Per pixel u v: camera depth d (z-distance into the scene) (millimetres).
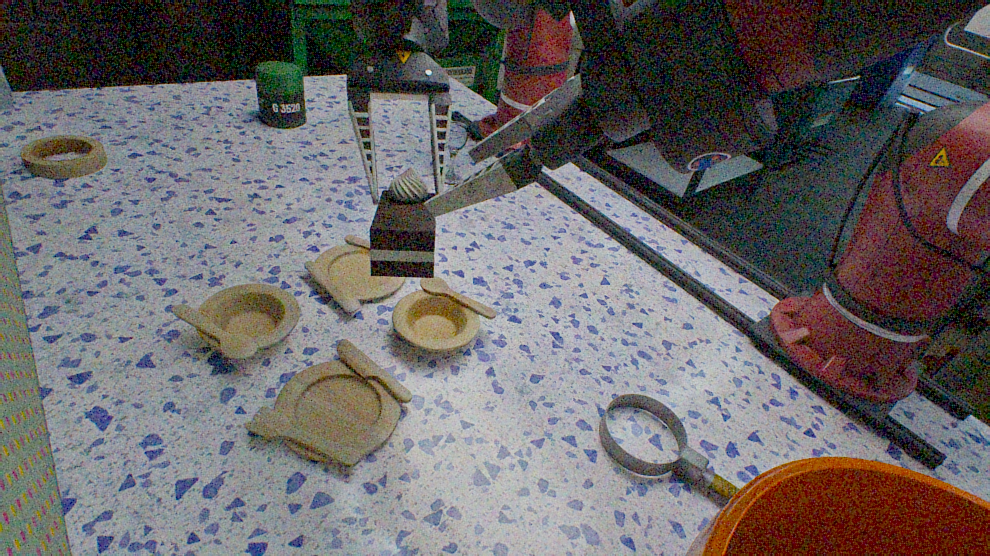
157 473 481
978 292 2020
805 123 3503
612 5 286
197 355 590
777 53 244
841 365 708
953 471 662
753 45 245
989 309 2243
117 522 443
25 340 539
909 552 301
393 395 580
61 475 464
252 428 512
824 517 302
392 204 461
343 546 461
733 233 2834
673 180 2669
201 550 438
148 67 1887
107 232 721
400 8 452
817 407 707
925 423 722
